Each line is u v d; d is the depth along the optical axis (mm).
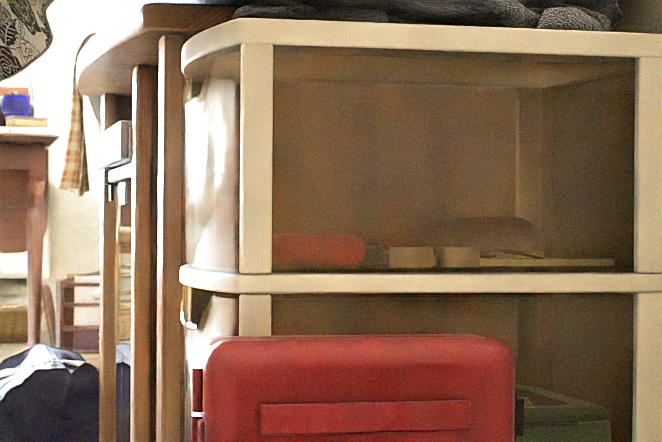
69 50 6496
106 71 2031
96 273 4614
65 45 6493
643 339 1346
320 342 1203
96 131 6522
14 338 5999
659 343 1349
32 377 2434
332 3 1392
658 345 1349
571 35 1330
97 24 6523
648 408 1347
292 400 1192
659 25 1605
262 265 1269
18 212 5246
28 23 2024
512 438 1237
